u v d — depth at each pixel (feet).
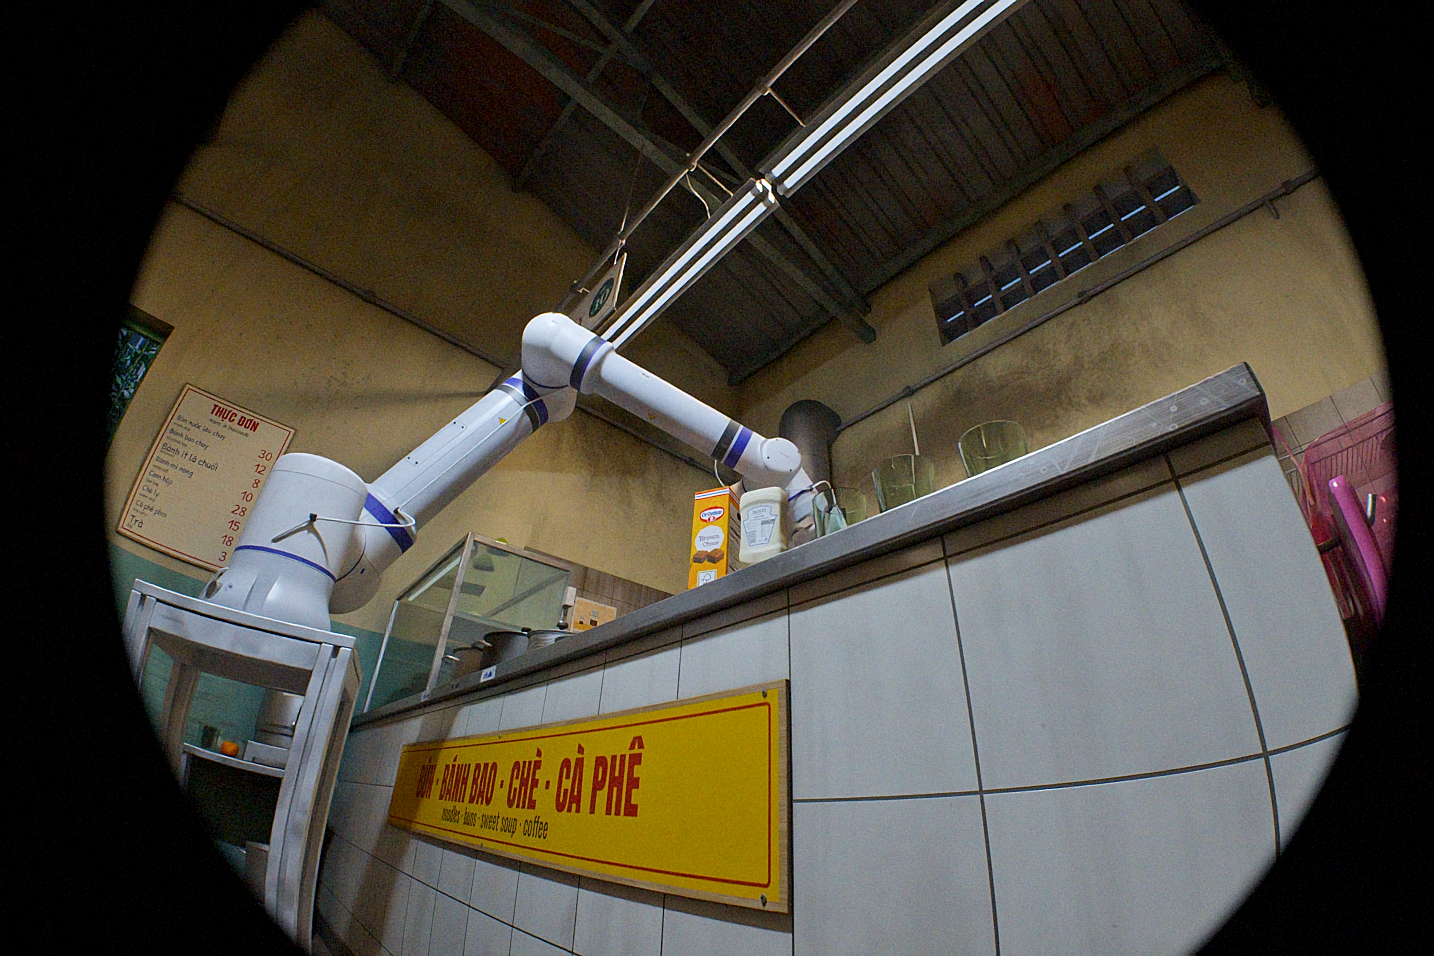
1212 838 0.971
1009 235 11.519
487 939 2.762
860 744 1.675
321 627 2.525
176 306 7.255
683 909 1.903
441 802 3.823
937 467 10.646
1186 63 8.913
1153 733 1.141
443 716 4.503
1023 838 1.248
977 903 1.256
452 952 2.992
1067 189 10.730
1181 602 1.200
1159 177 9.394
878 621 1.800
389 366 9.653
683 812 2.059
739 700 2.077
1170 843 1.026
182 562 6.449
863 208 12.652
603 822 2.382
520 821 2.904
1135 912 1.012
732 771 1.966
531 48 8.033
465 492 9.878
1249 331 7.317
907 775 1.528
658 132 12.238
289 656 2.140
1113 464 1.407
